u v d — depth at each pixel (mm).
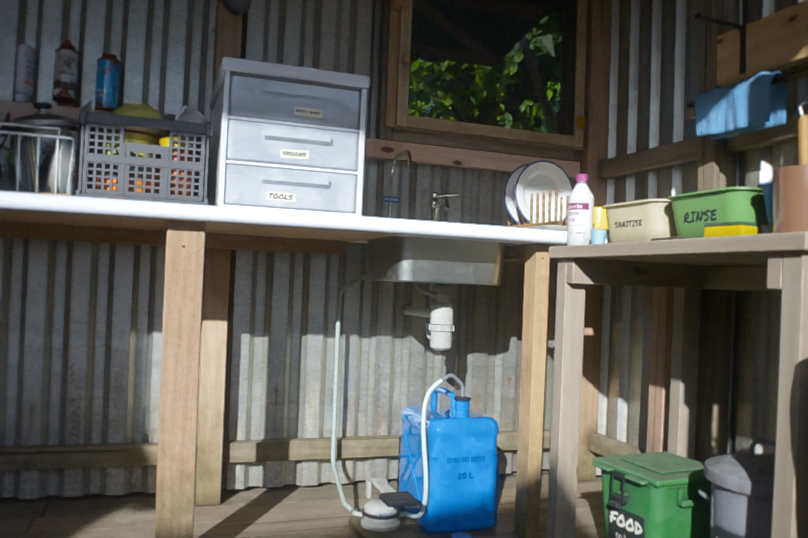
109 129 1821
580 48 2705
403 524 2077
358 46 2487
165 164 1808
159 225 1912
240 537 1965
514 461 2721
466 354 2650
